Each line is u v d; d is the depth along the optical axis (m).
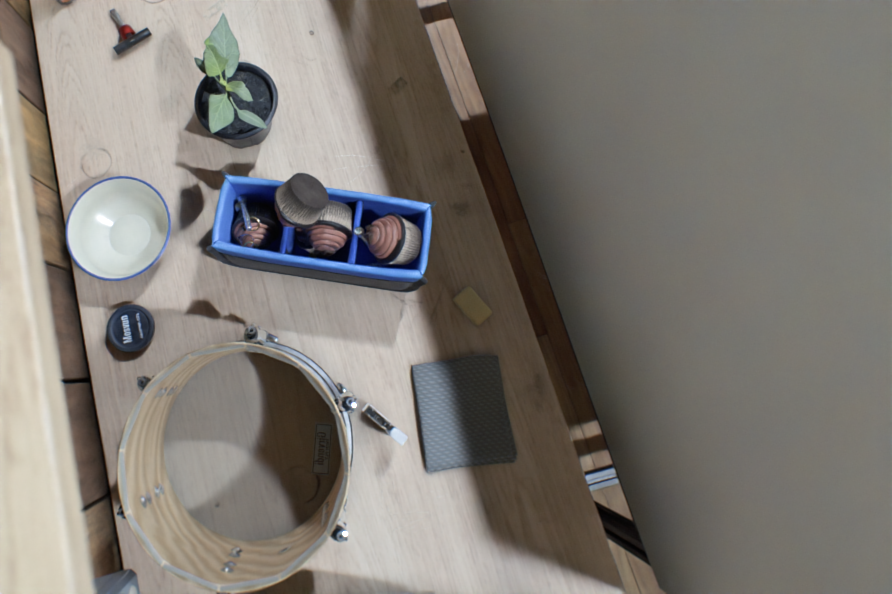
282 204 0.751
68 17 1.031
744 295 0.548
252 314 0.891
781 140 0.464
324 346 0.875
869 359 0.438
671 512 0.785
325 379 0.839
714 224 0.564
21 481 0.301
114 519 0.851
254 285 0.902
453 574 0.794
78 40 1.019
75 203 0.881
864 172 0.405
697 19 0.519
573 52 0.738
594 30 0.680
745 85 0.486
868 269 0.420
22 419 0.308
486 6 0.966
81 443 0.811
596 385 0.917
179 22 1.020
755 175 0.499
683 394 0.688
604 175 0.740
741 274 0.545
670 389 0.713
